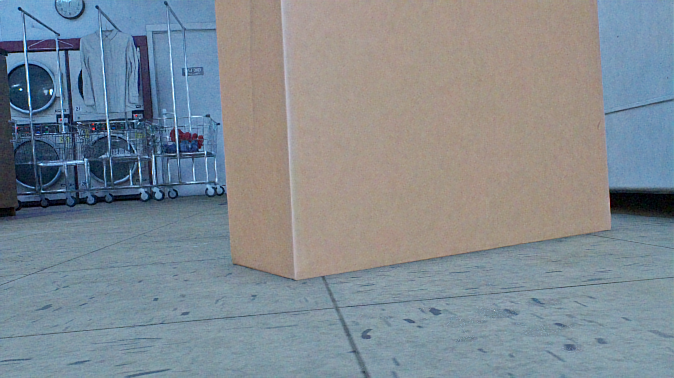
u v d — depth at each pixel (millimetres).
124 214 2313
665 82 732
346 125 495
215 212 1914
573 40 633
